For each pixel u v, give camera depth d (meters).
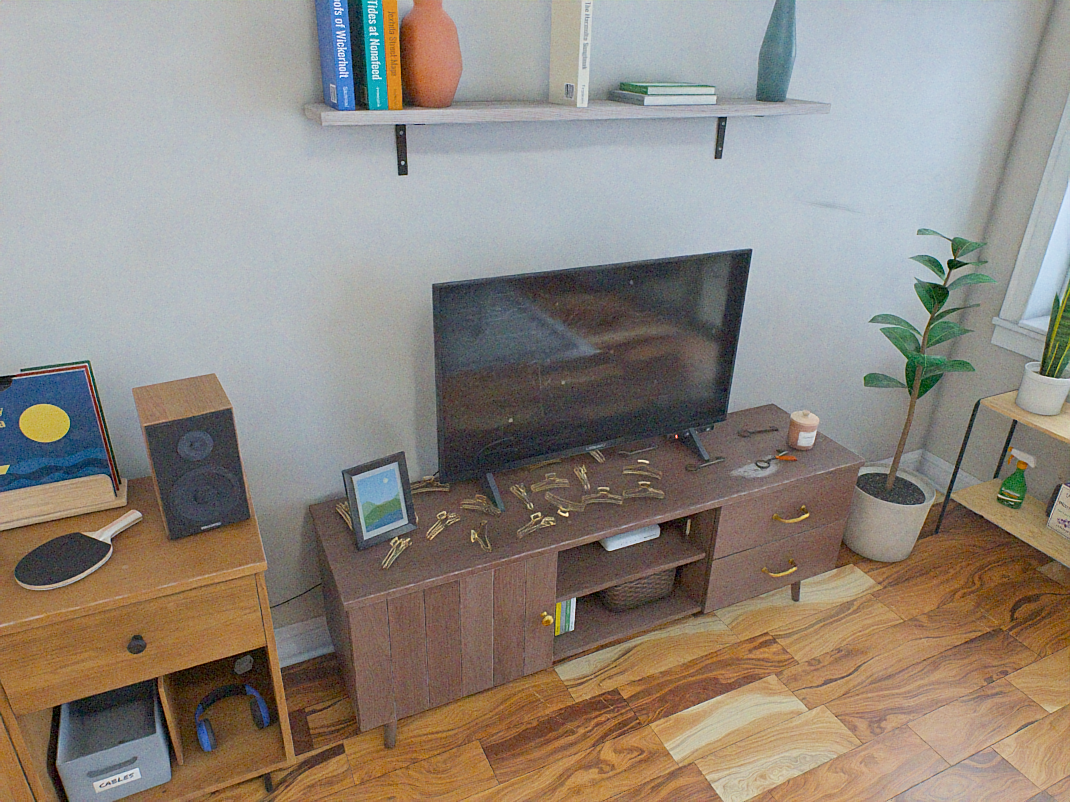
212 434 1.527
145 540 1.580
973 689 2.255
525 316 1.911
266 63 1.619
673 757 2.016
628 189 2.134
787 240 2.473
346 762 1.976
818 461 2.304
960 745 2.075
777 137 2.284
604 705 2.166
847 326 2.775
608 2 1.887
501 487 2.126
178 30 1.527
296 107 1.679
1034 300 2.789
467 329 1.854
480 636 1.923
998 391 2.958
